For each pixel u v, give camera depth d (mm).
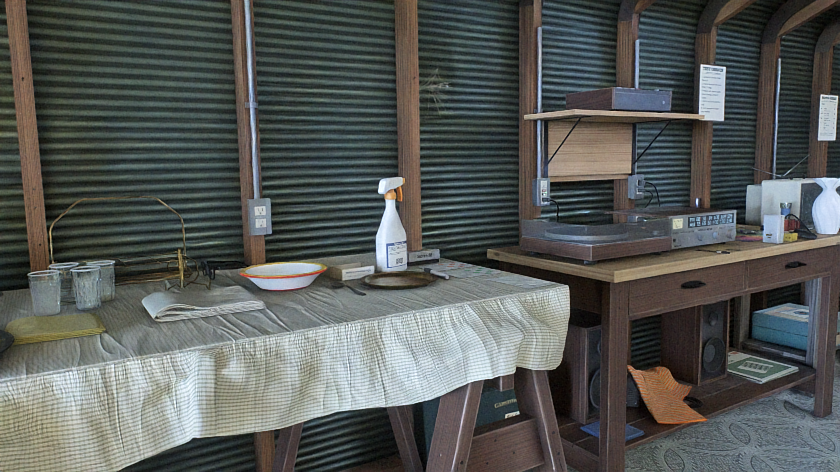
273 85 2070
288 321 1216
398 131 2323
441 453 1295
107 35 1794
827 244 2618
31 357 1014
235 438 2113
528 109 2584
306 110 2135
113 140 1832
